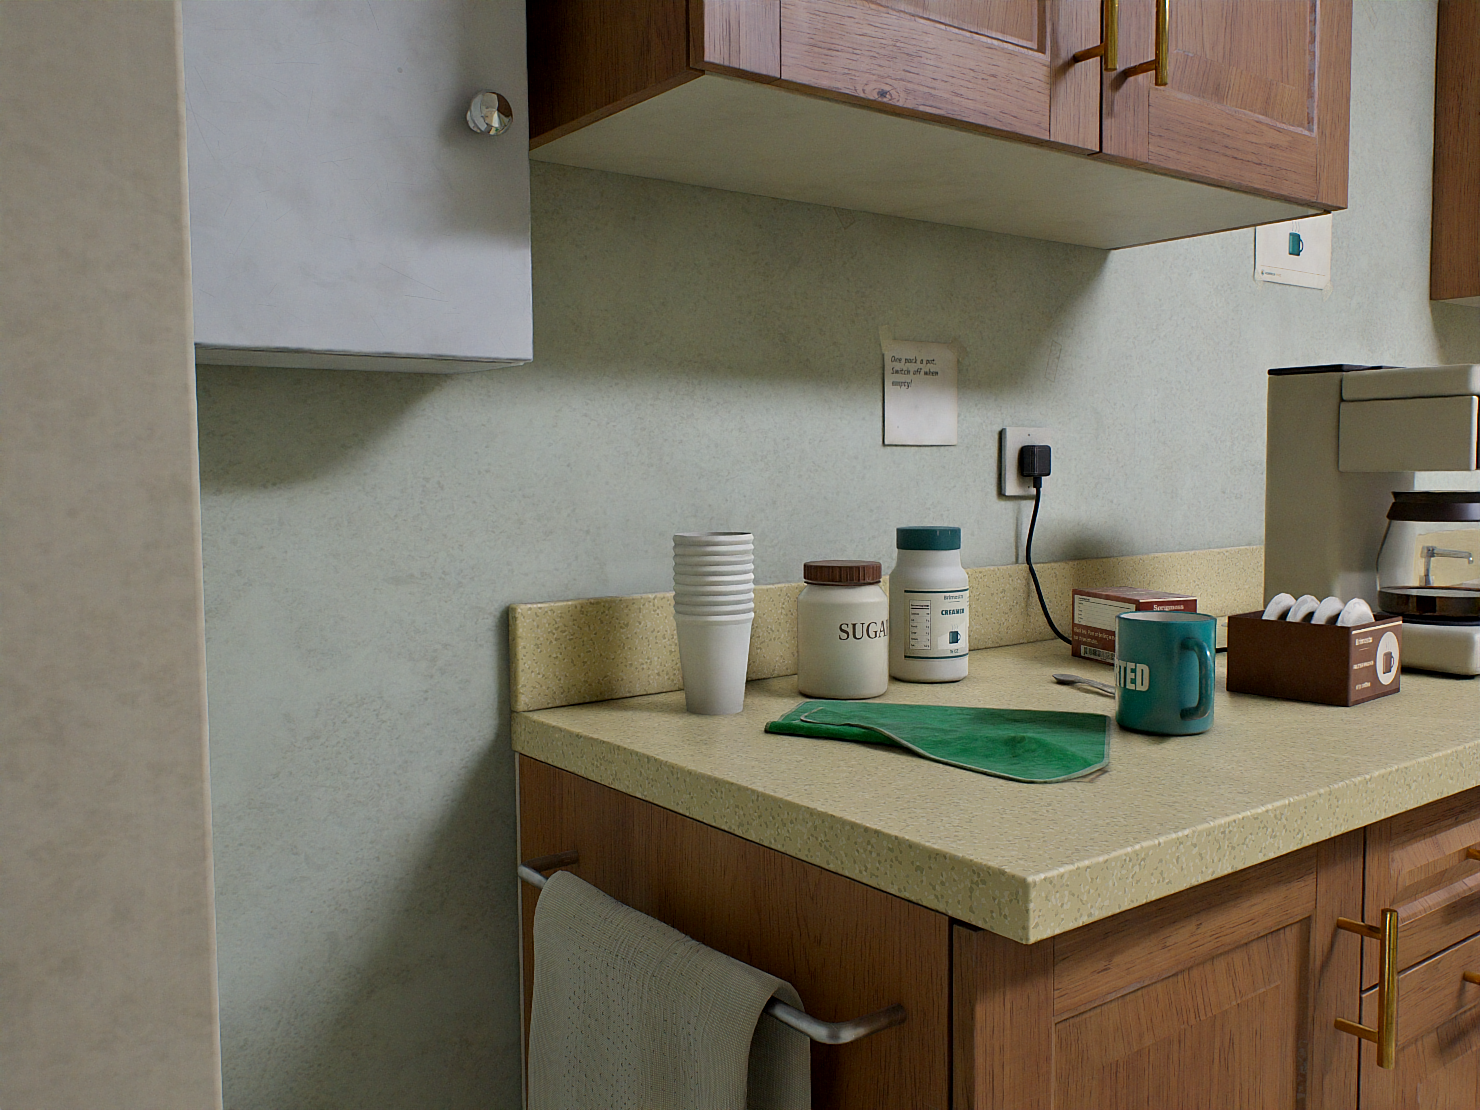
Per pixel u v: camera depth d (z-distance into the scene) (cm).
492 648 117.0
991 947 73.4
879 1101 79.4
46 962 33.0
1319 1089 97.3
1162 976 84.2
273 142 88.3
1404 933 104.5
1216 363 185.0
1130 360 172.7
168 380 34.1
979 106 106.5
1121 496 173.0
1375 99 208.8
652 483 126.8
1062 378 164.2
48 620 32.7
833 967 82.4
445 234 96.3
